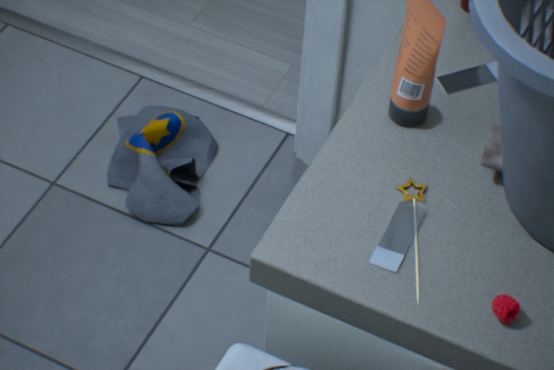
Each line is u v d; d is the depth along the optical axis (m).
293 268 1.047
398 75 1.127
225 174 2.330
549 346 1.004
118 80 2.486
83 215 2.250
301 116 2.280
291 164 2.354
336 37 2.091
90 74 2.495
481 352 0.998
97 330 2.086
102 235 2.221
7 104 2.430
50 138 2.374
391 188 1.111
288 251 1.059
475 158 1.140
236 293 2.148
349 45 2.115
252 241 2.226
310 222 1.081
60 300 2.123
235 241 2.224
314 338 1.095
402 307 1.025
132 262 2.184
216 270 2.180
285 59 2.546
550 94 0.876
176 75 2.500
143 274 2.167
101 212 2.257
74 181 2.304
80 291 2.138
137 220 2.248
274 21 2.623
